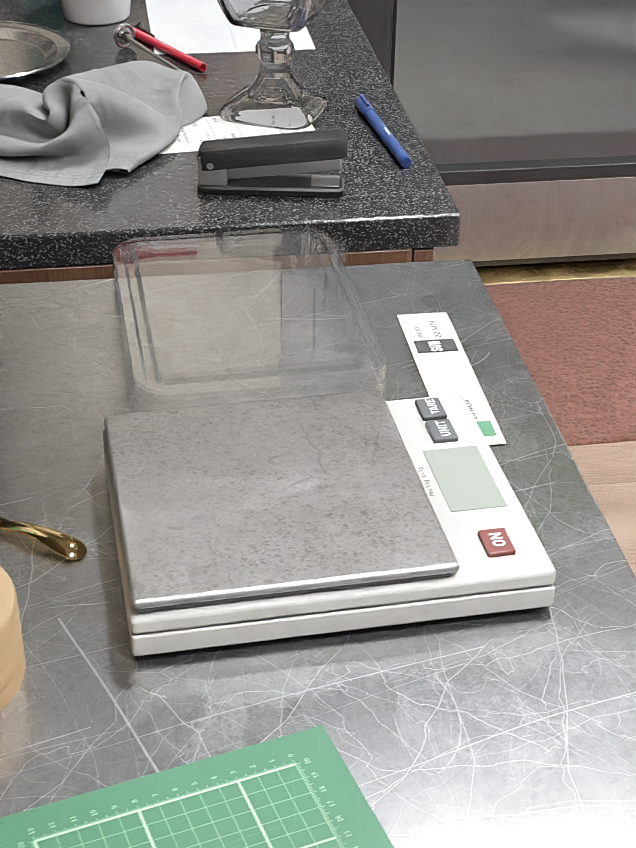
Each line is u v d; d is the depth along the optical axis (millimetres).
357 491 863
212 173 1248
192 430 915
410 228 1230
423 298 1148
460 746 749
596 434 2628
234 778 725
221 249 1215
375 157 1326
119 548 836
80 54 1542
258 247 1219
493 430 989
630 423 2660
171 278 1170
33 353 1069
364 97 1411
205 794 716
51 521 902
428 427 935
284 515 843
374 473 879
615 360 2845
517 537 845
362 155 1330
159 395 1024
